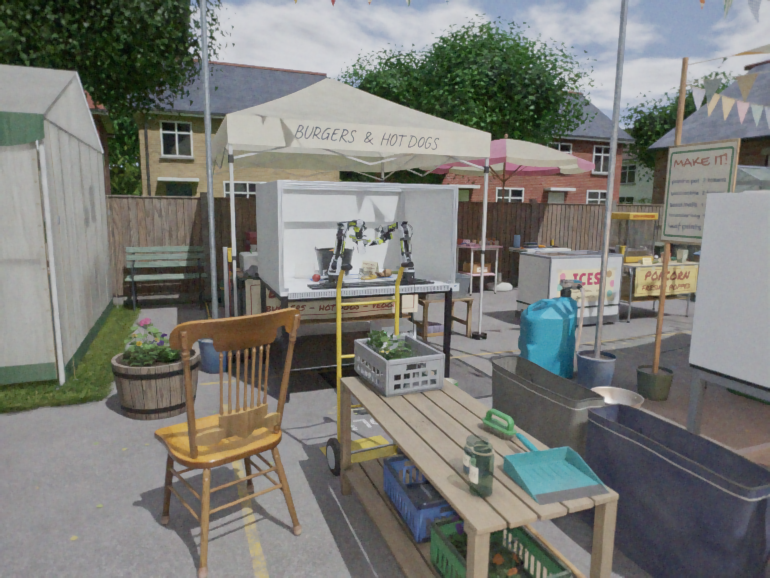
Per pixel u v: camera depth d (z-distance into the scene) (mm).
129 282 7252
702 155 3555
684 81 3681
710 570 1837
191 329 1897
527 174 9933
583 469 1690
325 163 7924
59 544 2223
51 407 3673
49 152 3928
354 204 4885
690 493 1894
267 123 4575
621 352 5288
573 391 2757
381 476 2543
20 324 3914
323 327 6177
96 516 2423
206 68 4161
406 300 5349
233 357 4733
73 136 4896
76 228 4819
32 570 2065
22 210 3809
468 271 8701
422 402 2274
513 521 1425
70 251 4508
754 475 1883
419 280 4115
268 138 4596
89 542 2238
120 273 7191
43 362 4008
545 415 2635
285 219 4666
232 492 2639
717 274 2321
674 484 1948
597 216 10125
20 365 3952
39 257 3894
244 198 7631
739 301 2236
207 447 2177
